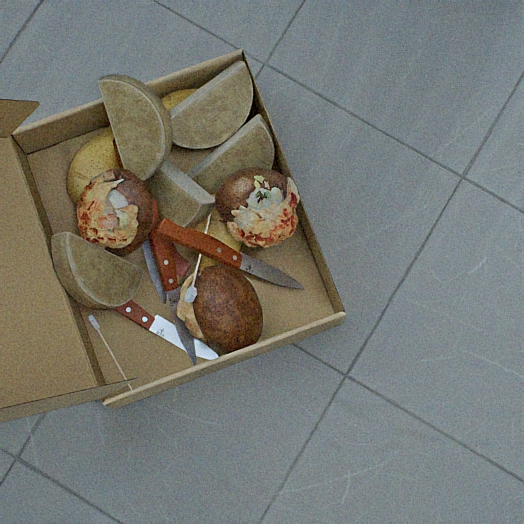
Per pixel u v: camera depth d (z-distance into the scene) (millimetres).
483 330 1558
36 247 1458
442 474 1525
